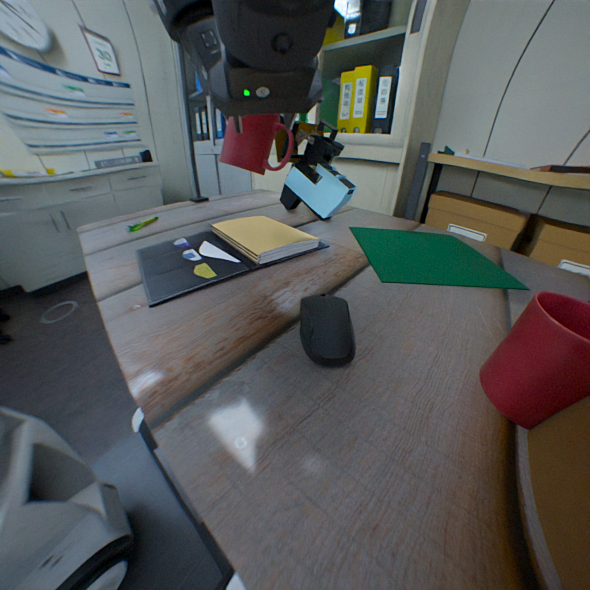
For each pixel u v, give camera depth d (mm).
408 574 89
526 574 91
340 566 91
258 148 311
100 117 1371
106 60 1246
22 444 224
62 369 891
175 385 181
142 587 334
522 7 593
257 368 202
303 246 417
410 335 244
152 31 1361
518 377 145
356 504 116
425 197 1076
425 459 136
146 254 391
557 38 577
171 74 1591
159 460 506
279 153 538
